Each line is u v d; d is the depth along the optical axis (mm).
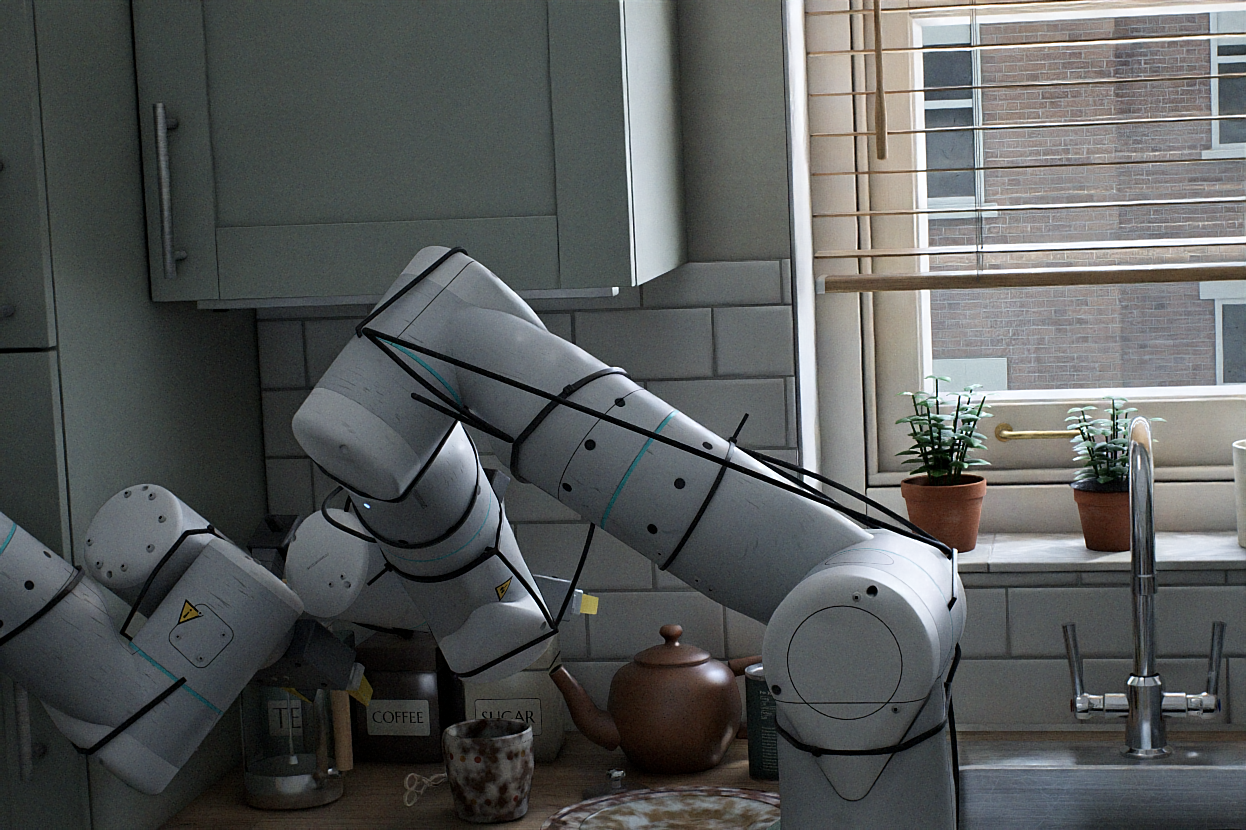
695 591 2898
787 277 2834
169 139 2599
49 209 2387
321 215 2589
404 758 2824
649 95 2642
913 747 1830
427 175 2565
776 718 1876
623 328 2873
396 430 1950
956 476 2912
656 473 1918
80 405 2447
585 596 2609
